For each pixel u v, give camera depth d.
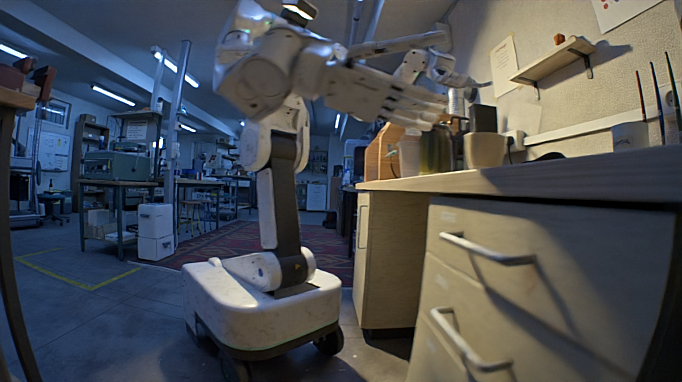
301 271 0.887
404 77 0.872
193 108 5.069
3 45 1.457
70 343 0.710
